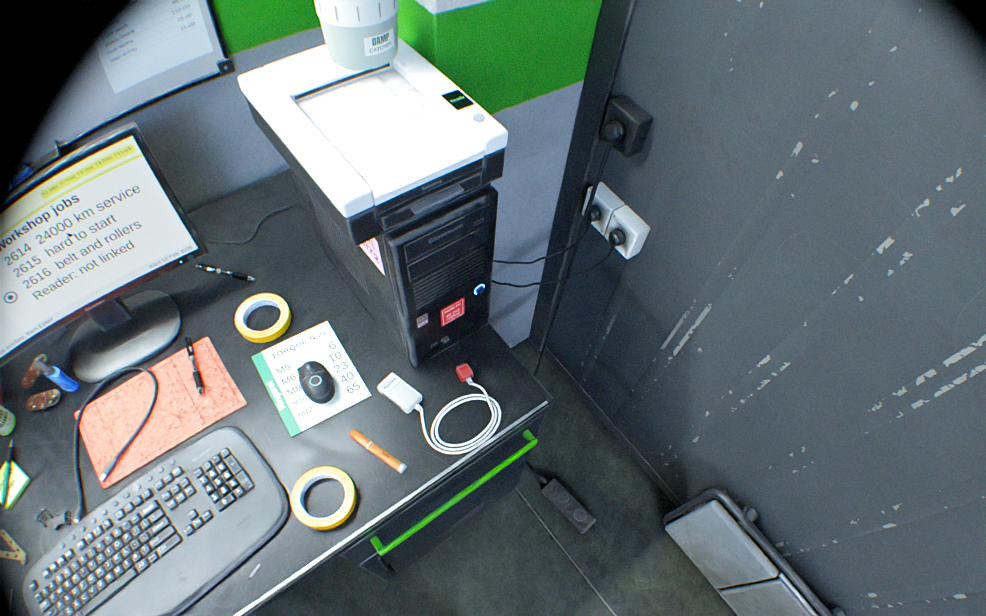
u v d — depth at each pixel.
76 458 0.814
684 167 0.942
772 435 1.155
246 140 1.081
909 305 0.735
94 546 0.747
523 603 1.523
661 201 1.035
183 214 0.838
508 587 1.537
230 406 0.901
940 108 0.553
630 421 1.663
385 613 1.456
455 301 0.886
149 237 0.823
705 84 0.804
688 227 1.020
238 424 0.894
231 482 0.828
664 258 1.126
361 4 0.591
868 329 0.817
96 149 0.660
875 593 1.137
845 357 0.885
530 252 1.429
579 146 1.124
